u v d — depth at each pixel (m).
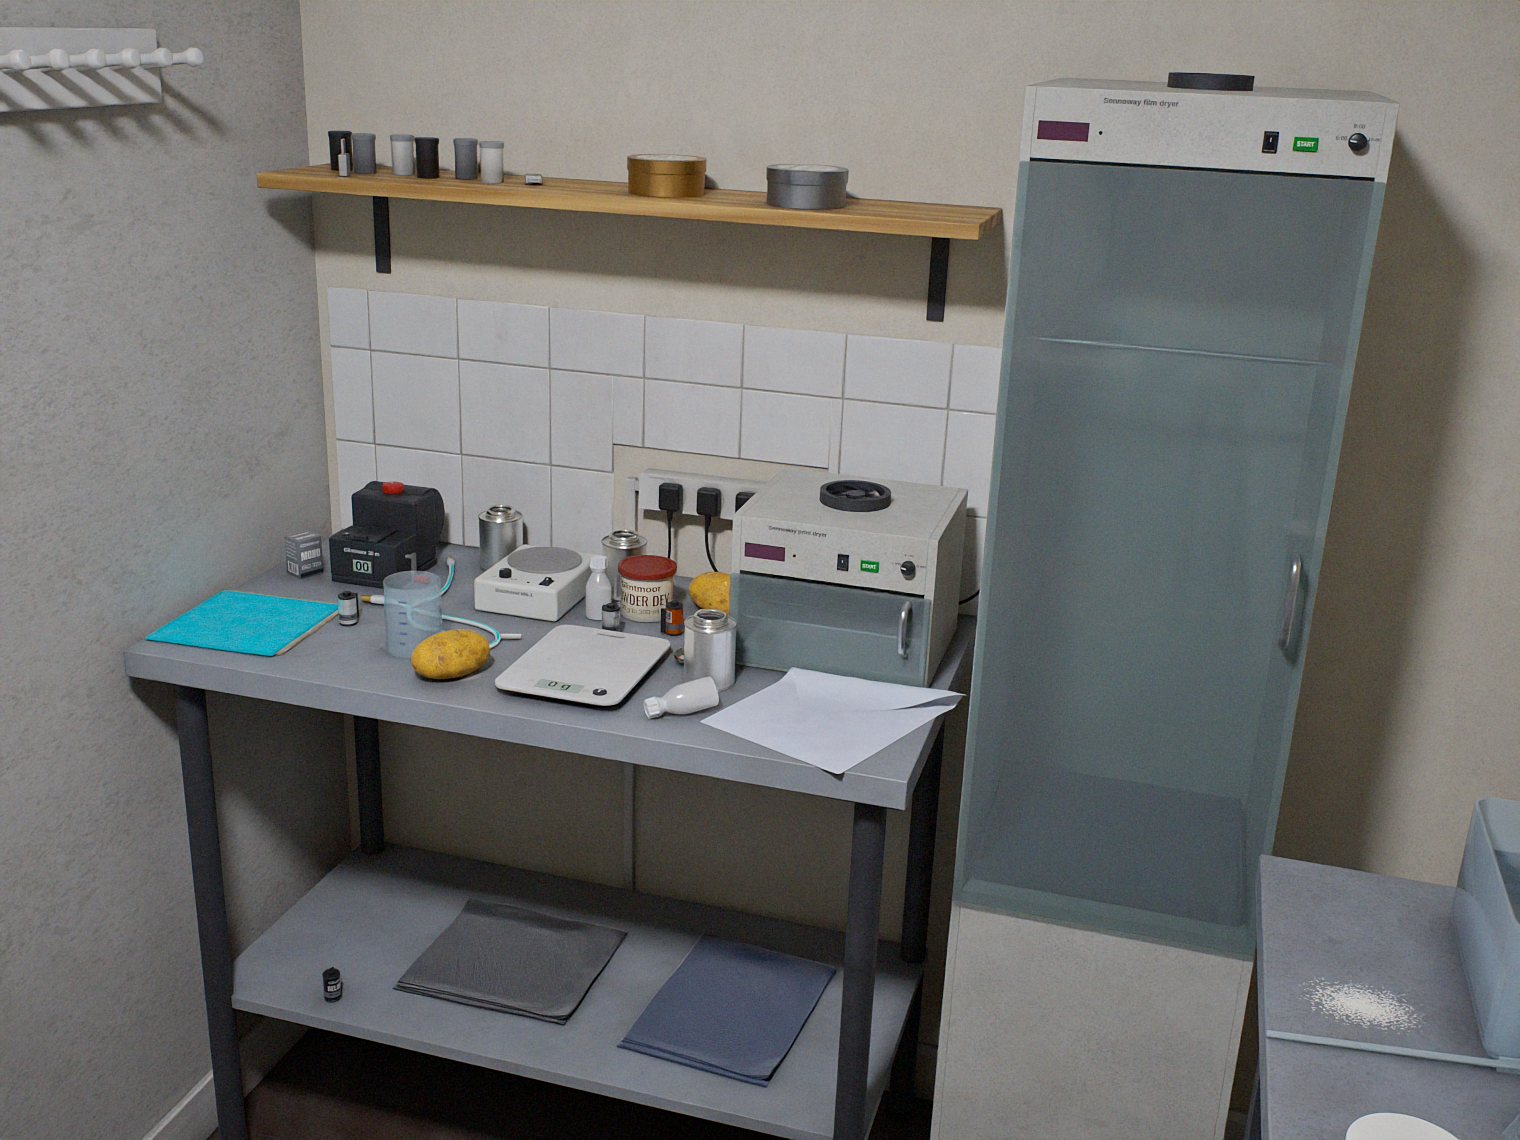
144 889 2.161
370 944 2.366
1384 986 1.329
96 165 1.883
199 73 2.048
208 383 2.154
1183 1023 1.946
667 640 2.066
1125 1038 1.977
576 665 1.976
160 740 2.153
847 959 1.883
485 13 2.170
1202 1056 1.953
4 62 1.618
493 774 2.584
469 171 2.143
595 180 2.196
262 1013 2.222
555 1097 2.493
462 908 2.453
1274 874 1.500
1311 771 2.169
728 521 2.309
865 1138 2.000
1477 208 1.883
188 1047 2.316
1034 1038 2.016
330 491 2.499
